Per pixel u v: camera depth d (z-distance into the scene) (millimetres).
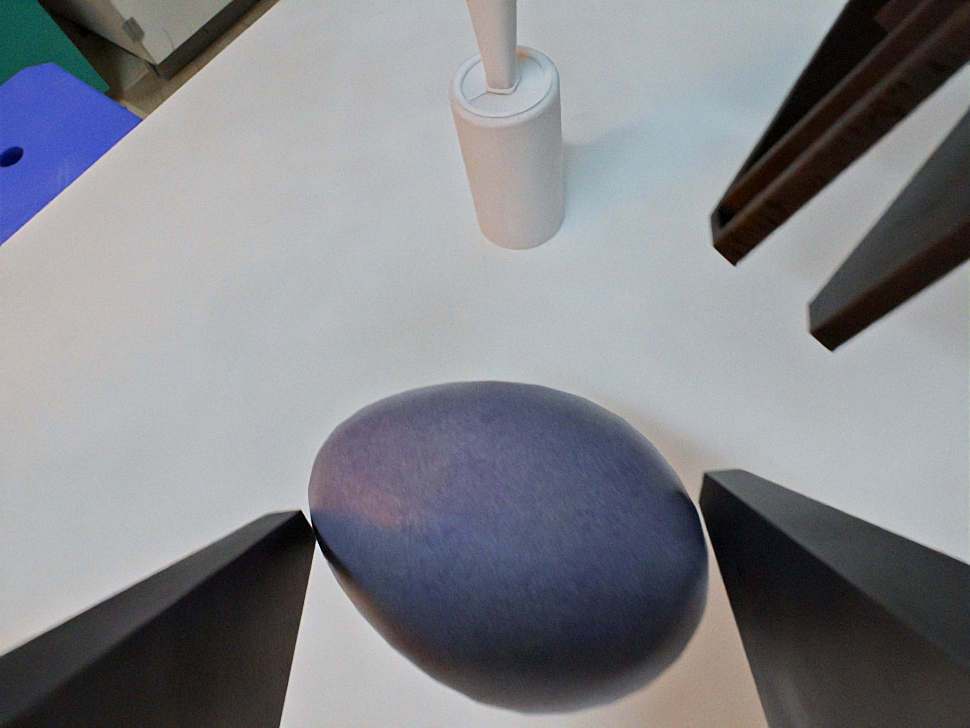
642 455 106
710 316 342
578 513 94
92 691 61
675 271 357
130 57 1866
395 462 103
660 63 427
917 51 69
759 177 90
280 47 489
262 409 354
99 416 367
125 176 450
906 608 54
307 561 117
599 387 333
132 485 345
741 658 271
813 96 95
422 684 283
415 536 96
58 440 364
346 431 115
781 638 81
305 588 115
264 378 363
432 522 96
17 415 375
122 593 80
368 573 101
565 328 351
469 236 387
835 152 76
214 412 358
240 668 89
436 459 100
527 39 455
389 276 382
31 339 398
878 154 372
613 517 95
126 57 1869
